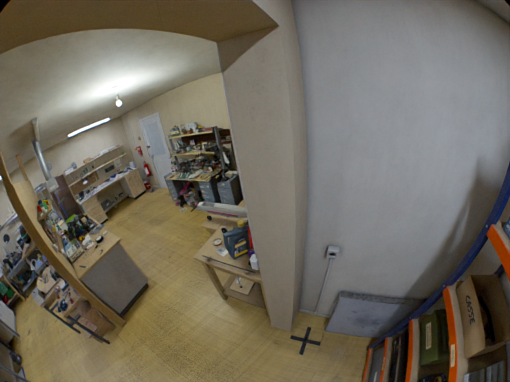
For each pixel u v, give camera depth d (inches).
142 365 43.58
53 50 8.88
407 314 36.75
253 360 48.82
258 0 8.03
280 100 17.78
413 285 34.23
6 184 15.82
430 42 9.98
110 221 144.83
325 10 14.52
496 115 8.16
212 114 116.99
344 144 26.13
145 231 124.11
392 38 13.07
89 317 45.41
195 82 106.25
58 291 40.30
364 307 42.69
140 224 133.44
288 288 38.14
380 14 11.37
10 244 50.52
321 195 33.11
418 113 17.62
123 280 65.87
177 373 43.28
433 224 24.74
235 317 65.21
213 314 66.91
